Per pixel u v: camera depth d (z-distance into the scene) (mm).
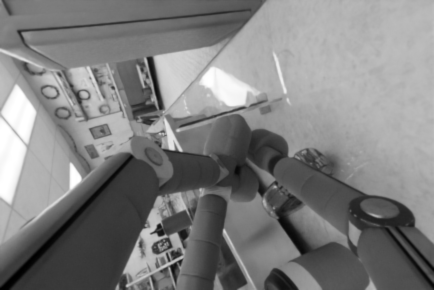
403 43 145
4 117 2914
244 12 1213
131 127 5217
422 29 135
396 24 145
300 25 210
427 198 163
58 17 891
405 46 145
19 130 3161
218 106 453
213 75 424
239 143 110
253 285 272
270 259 292
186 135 418
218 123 115
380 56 159
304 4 199
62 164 4291
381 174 188
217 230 91
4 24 834
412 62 144
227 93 396
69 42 933
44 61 1184
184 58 2746
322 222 280
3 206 2260
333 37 185
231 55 340
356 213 58
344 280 205
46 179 3389
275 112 290
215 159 101
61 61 1267
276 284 206
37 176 3152
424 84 143
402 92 154
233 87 369
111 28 972
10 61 3780
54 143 4290
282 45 239
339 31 179
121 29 989
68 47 998
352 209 60
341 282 204
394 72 155
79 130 5095
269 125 313
